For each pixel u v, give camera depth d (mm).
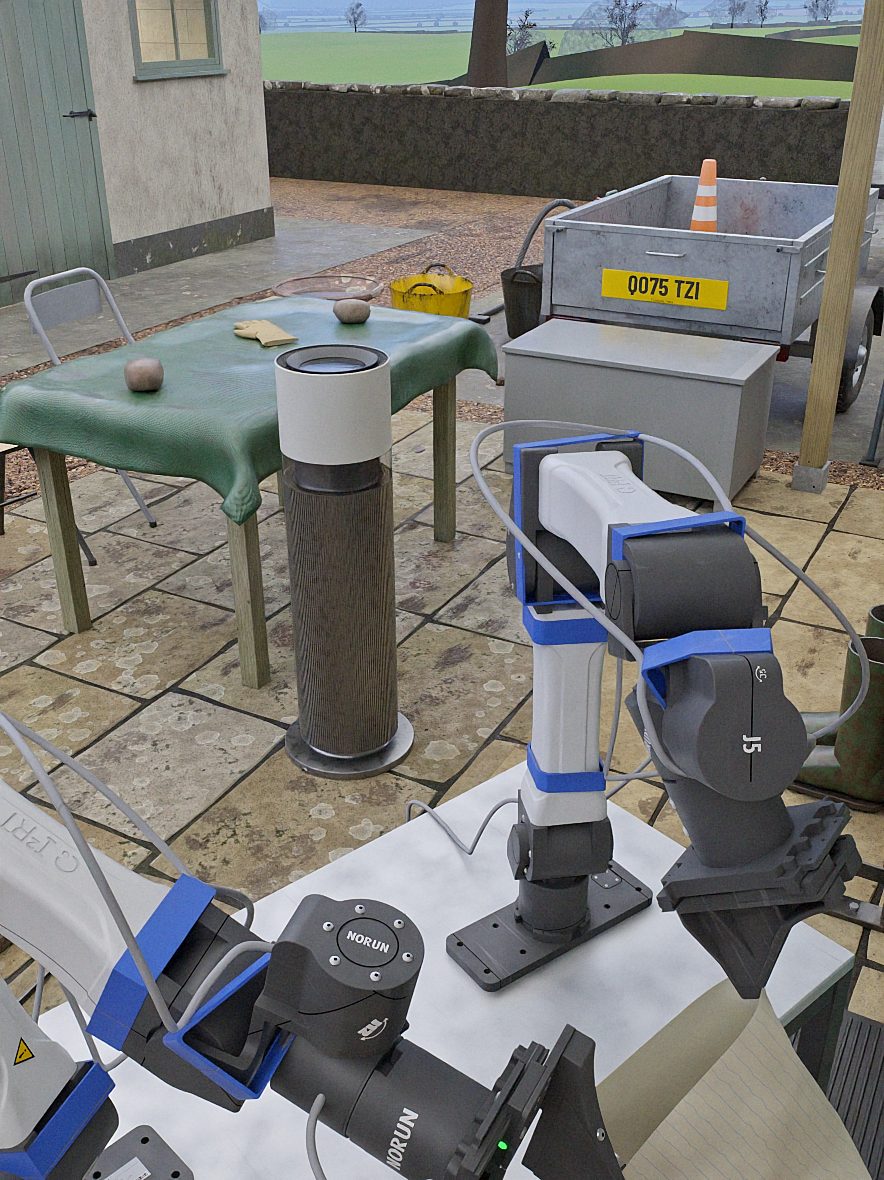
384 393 2400
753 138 9652
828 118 9321
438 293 5765
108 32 7161
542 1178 631
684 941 1052
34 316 3871
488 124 10698
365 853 1162
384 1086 578
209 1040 585
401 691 3061
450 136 10923
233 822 2576
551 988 1002
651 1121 767
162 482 4397
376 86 11135
